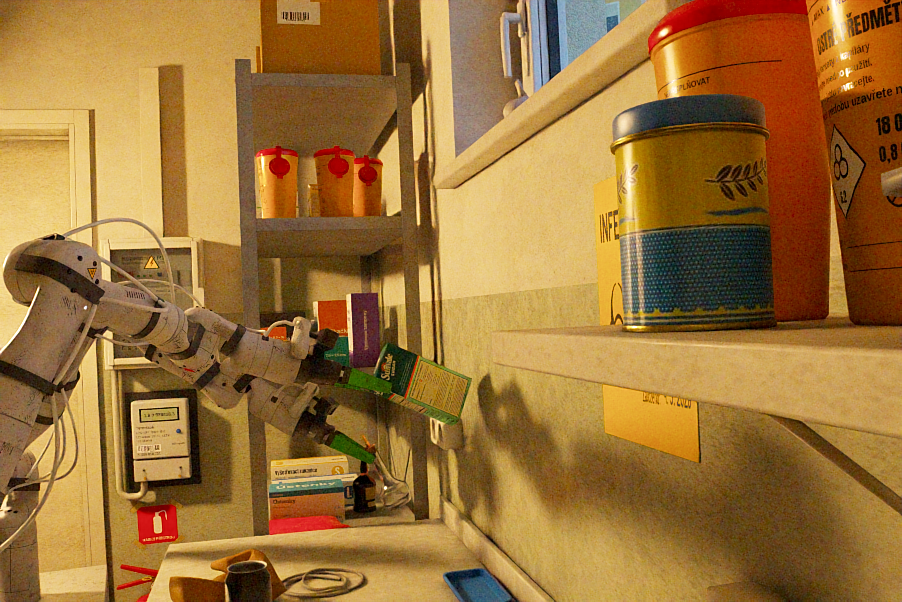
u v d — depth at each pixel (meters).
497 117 1.620
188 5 2.538
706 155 0.317
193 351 1.242
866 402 0.177
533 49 1.536
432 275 1.850
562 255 1.054
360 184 1.977
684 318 0.320
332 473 2.403
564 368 0.359
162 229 2.467
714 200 0.317
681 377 0.258
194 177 2.532
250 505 2.549
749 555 0.663
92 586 1.749
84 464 2.423
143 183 2.457
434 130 1.770
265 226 1.759
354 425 2.634
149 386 2.485
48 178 2.551
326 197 1.856
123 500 2.458
